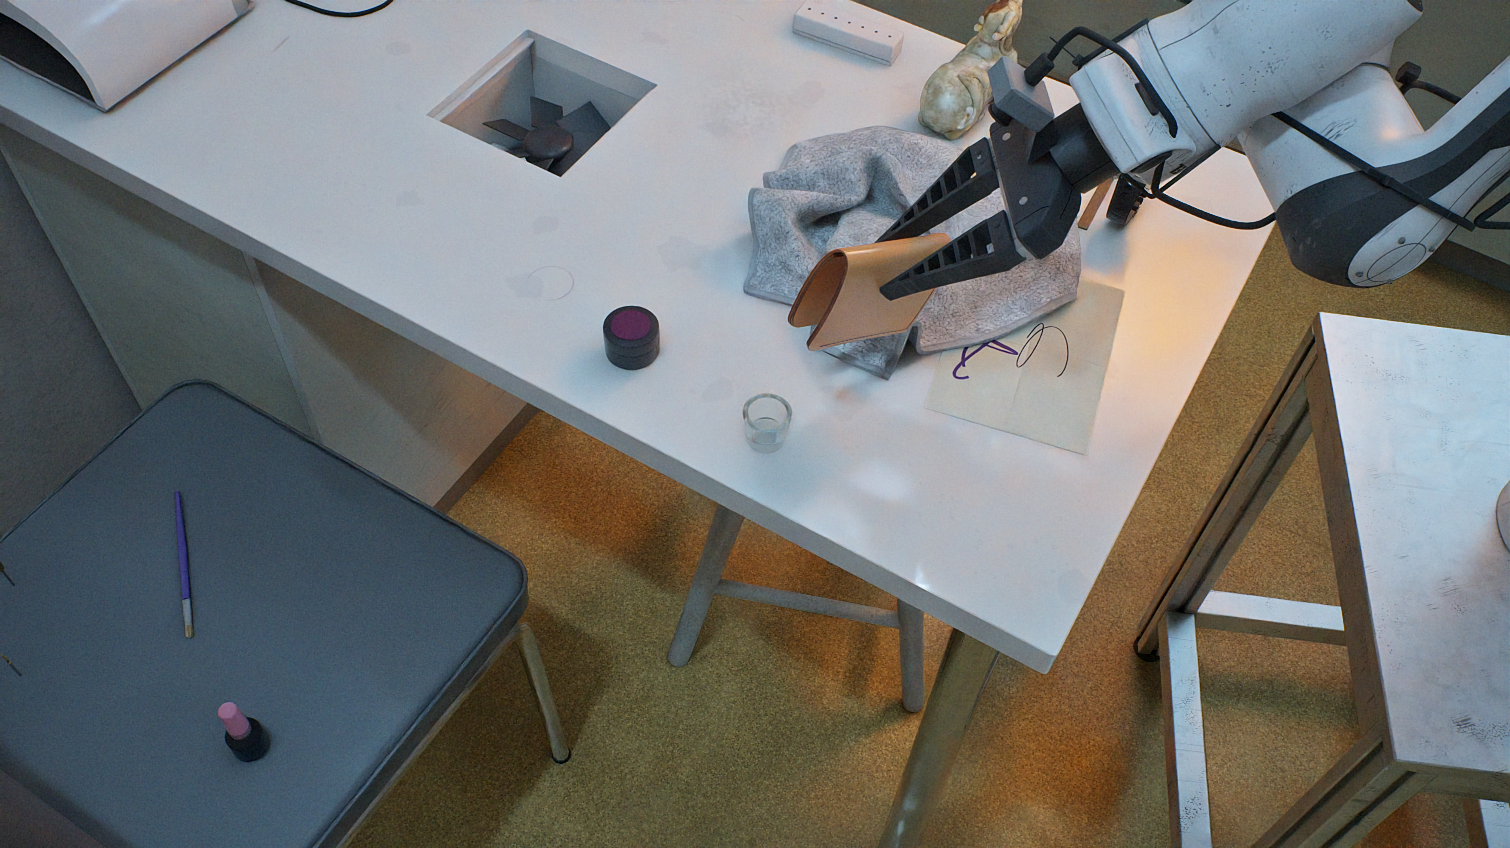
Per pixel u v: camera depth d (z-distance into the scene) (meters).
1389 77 0.787
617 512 1.822
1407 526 1.082
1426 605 1.036
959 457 0.965
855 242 1.058
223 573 1.218
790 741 1.631
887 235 0.899
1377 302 2.132
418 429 1.619
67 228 1.411
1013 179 0.827
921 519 0.931
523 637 1.298
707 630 1.718
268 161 1.121
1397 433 1.140
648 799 1.578
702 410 0.981
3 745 1.113
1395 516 1.087
